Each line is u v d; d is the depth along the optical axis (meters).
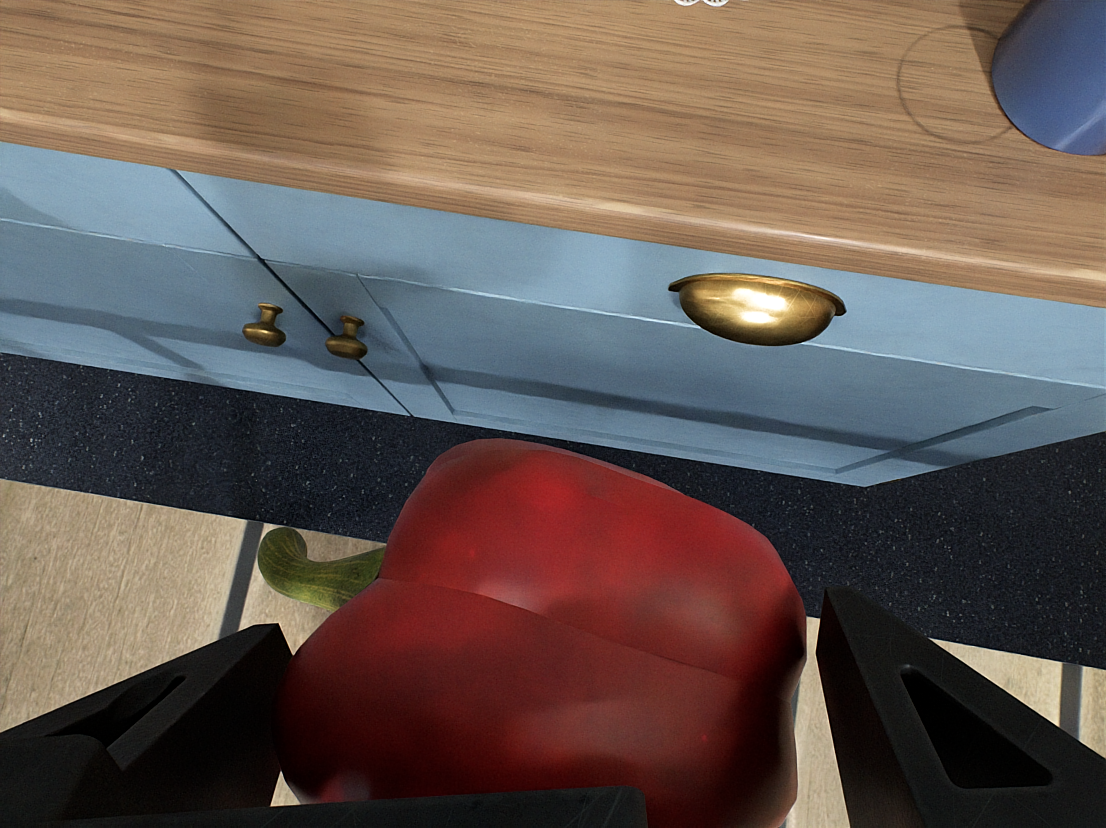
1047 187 0.345
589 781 0.106
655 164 0.346
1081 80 0.309
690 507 0.127
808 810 0.421
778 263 0.404
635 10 0.360
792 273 0.413
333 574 0.143
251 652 0.116
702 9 0.360
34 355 1.098
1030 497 1.182
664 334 0.551
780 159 0.347
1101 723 0.431
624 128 0.349
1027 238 0.341
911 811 0.094
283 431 1.193
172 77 0.352
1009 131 0.350
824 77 0.354
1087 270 0.338
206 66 0.353
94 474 1.179
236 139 0.347
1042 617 1.150
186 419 1.195
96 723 0.100
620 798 0.070
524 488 0.119
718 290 0.432
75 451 1.185
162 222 0.489
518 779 0.104
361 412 1.199
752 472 1.186
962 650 0.437
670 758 0.110
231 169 0.361
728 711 0.116
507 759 0.104
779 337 0.441
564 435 1.060
